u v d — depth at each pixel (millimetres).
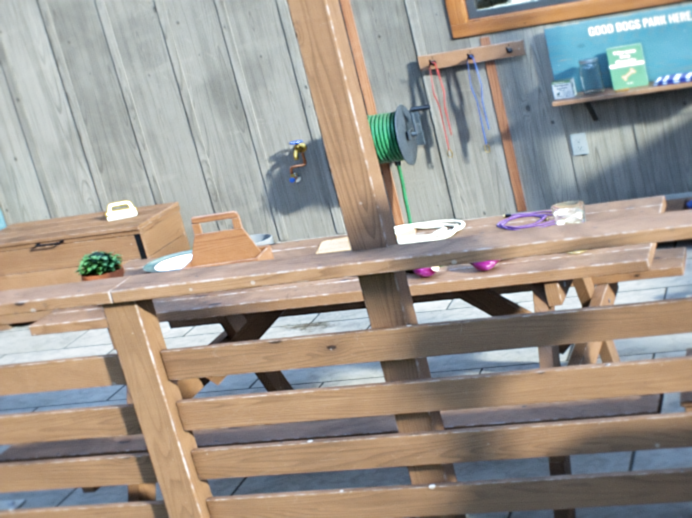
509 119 6576
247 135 6955
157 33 6889
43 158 7303
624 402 3379
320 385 5221
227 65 6852
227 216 4145
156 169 7154
